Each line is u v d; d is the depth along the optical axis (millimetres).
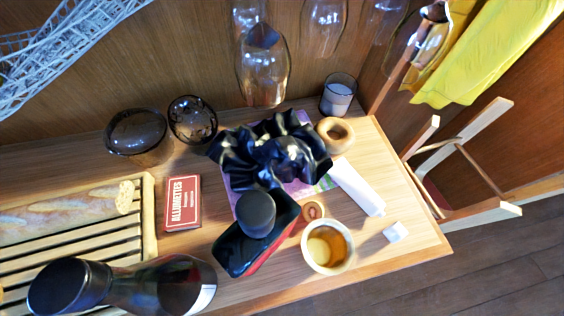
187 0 361
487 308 1151
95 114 505
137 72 444
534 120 750
